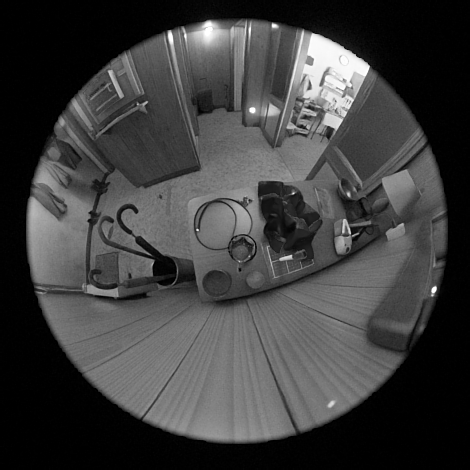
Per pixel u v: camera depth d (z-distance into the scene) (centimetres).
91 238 116.6
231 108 202.0
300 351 7.2
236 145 162.9
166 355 8.6
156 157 104.4
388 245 20.6
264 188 41.5
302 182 46.5
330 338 7.0
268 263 36.7
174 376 5.2
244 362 7.8
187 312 27.9
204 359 8.7
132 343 9.2
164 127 75.9
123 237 119.2
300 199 42.6
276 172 147.0
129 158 87.7
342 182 43.9
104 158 124.1
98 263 105.5
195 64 87.3
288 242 34.1
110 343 6.7
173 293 69.5
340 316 9.5
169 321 21.2
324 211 42.6
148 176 124.5
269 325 14.9
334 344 5.9
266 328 14.3
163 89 41.3
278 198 35.4
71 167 56.8
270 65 61.1
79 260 82.8
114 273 104.2
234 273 36.1
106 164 133.9
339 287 17.8
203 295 33.9
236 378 5.6
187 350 10.4
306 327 11.0
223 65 103.3
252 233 39.7
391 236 22.8
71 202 71.4
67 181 50.9
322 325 9.9
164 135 84.0
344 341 5.5
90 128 55.5
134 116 50.8
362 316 6.9
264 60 56.5
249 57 52.7
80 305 15.8
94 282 22.7
